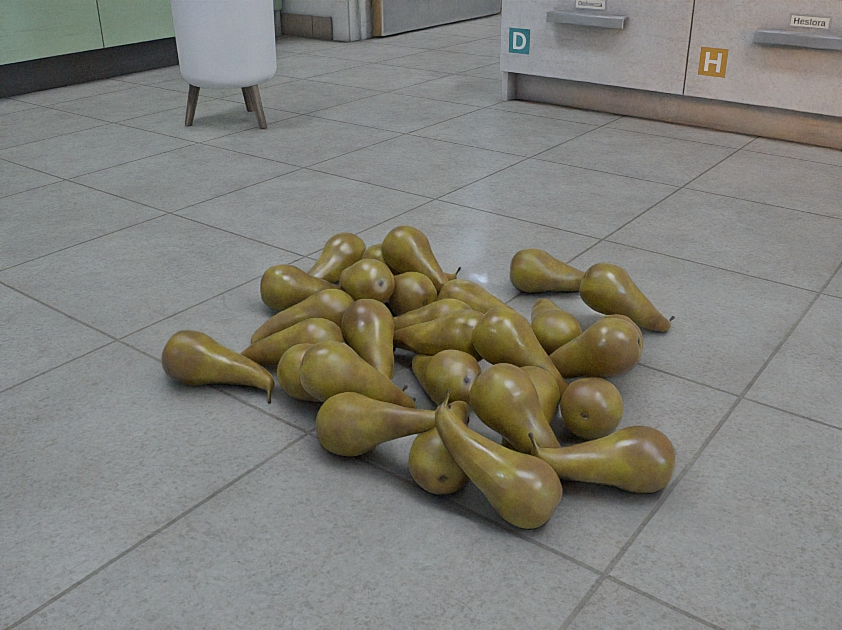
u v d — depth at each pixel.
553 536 0.704
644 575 0.661
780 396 0.897
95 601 0.639
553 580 0.658
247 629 0.615
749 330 1.035
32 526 0.717
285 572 0.668
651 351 0.989
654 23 1.874
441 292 1.031
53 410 0.882
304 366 0.814
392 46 3.046
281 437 0.836
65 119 2.075
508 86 2.194
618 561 0.676
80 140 1.888
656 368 0.953
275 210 1.446
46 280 1.187
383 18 3.197
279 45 3.094
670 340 1.013
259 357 0.938
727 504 0.738
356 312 0.931
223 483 0.771
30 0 2.244
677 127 1.951
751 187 1.545
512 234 1.335
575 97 2.129
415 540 0.701
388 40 3.178
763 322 1.054
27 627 0.615
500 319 0.853
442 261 1.238
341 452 0.785
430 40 3.170
